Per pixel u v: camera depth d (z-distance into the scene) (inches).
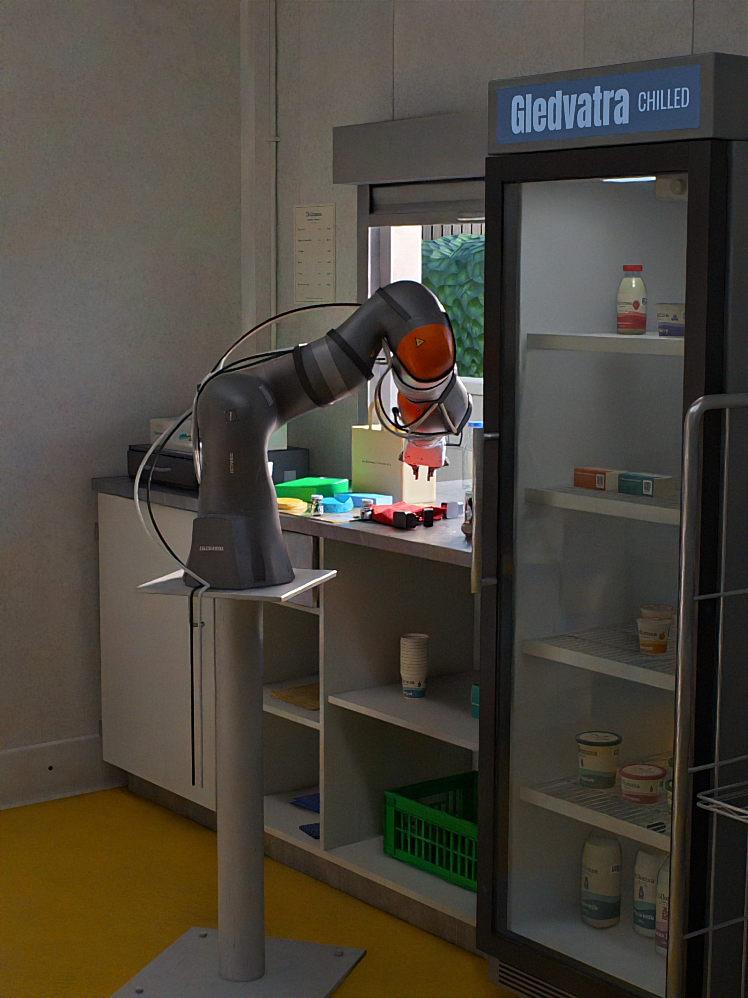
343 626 168.09
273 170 204.81
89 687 203.99
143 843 185.81
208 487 141.61
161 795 198.76
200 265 207.28
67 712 202.52
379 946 157.32
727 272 121.18
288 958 153.20
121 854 182.20
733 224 120.59
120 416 202.73
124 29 197.60
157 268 203.68
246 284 211.43
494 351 137.67
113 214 199.32
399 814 168.17
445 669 176.85
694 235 120.06
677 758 114.38
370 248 189.46
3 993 146.31
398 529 159.20
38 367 195.53
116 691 199.19
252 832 146.54
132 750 197.25
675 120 120.77
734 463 123.26
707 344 120.16
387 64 187.27
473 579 138.23
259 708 145.84
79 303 197.86
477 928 144.94
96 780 205.09
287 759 188.77
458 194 175.16
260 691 145.84
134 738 196.65
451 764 178.76
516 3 170.37
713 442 121.62
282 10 202.06
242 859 146.51
